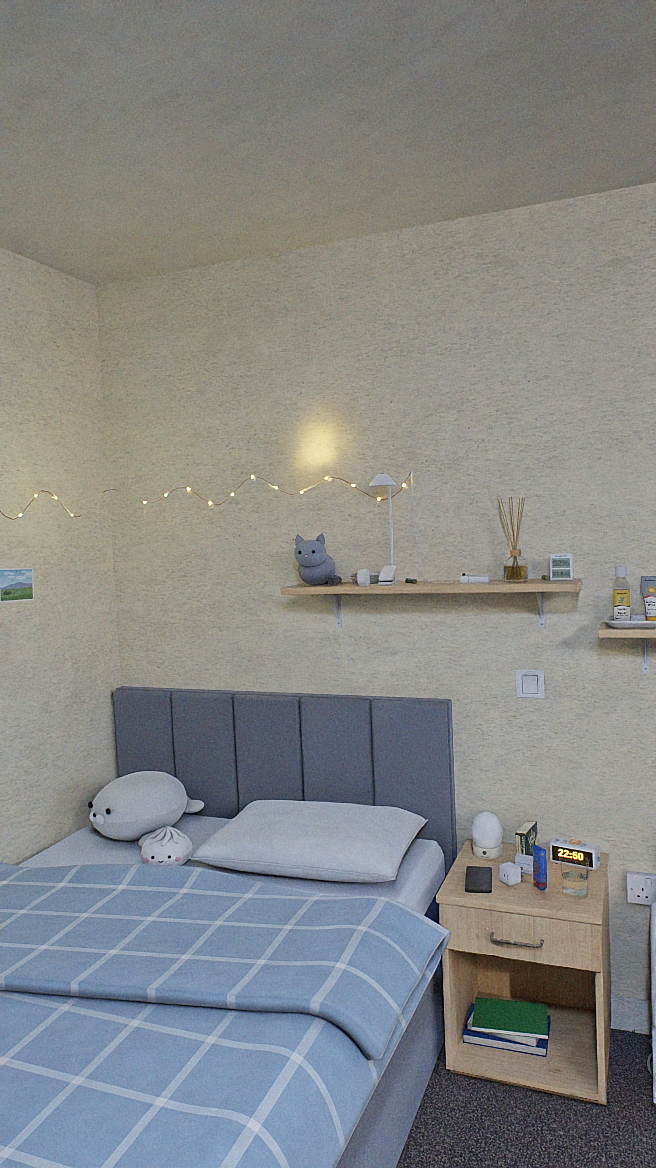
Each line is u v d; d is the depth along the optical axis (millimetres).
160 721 2856
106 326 2915
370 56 1559
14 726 2507
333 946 1729
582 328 2320
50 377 2686
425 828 2522
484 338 2425
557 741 2440
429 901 2299
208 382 2780
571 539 2378
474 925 2146
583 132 1911
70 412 2777
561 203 2314
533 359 2377
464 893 2175
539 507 2405
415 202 2286
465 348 2448
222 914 1914
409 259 2489
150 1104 1339
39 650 2615
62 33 1444
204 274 2753
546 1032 2251
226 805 2783
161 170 2010
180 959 1722
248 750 2734
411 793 2530
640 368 2272
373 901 1913
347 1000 1570
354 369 2583
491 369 2424
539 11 1444
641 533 2306
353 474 2612
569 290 2325
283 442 2694
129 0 1363
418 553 2553
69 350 2778
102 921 1907
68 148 1874
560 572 2303
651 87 1721
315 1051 1469
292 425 2677
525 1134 2033
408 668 2596
